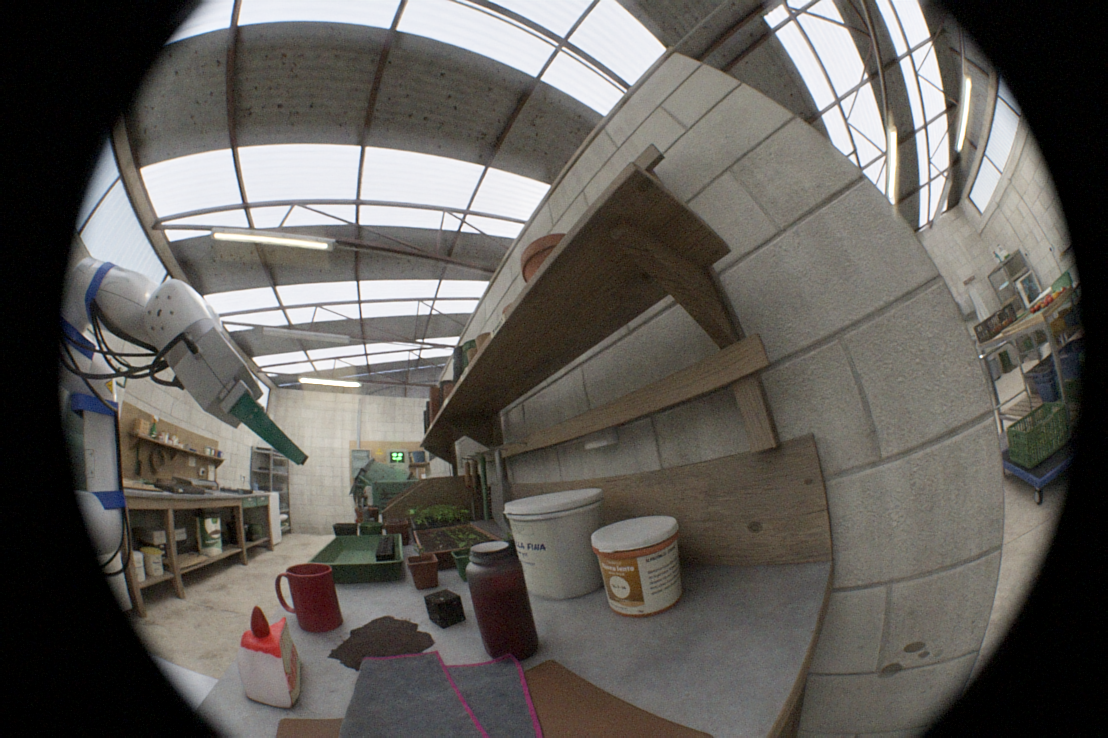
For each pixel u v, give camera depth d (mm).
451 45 987
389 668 145
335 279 2555
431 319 4402
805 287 326
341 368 4514
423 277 3352
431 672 157
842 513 238
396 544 686
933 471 137
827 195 275
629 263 374
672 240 337
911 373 186
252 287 1802
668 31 1148
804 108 1521
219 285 1414
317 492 3564
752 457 354
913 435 173
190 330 99
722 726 66
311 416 4033
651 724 87
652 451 555
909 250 178
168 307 74
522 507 428
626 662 181
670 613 261
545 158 2322
